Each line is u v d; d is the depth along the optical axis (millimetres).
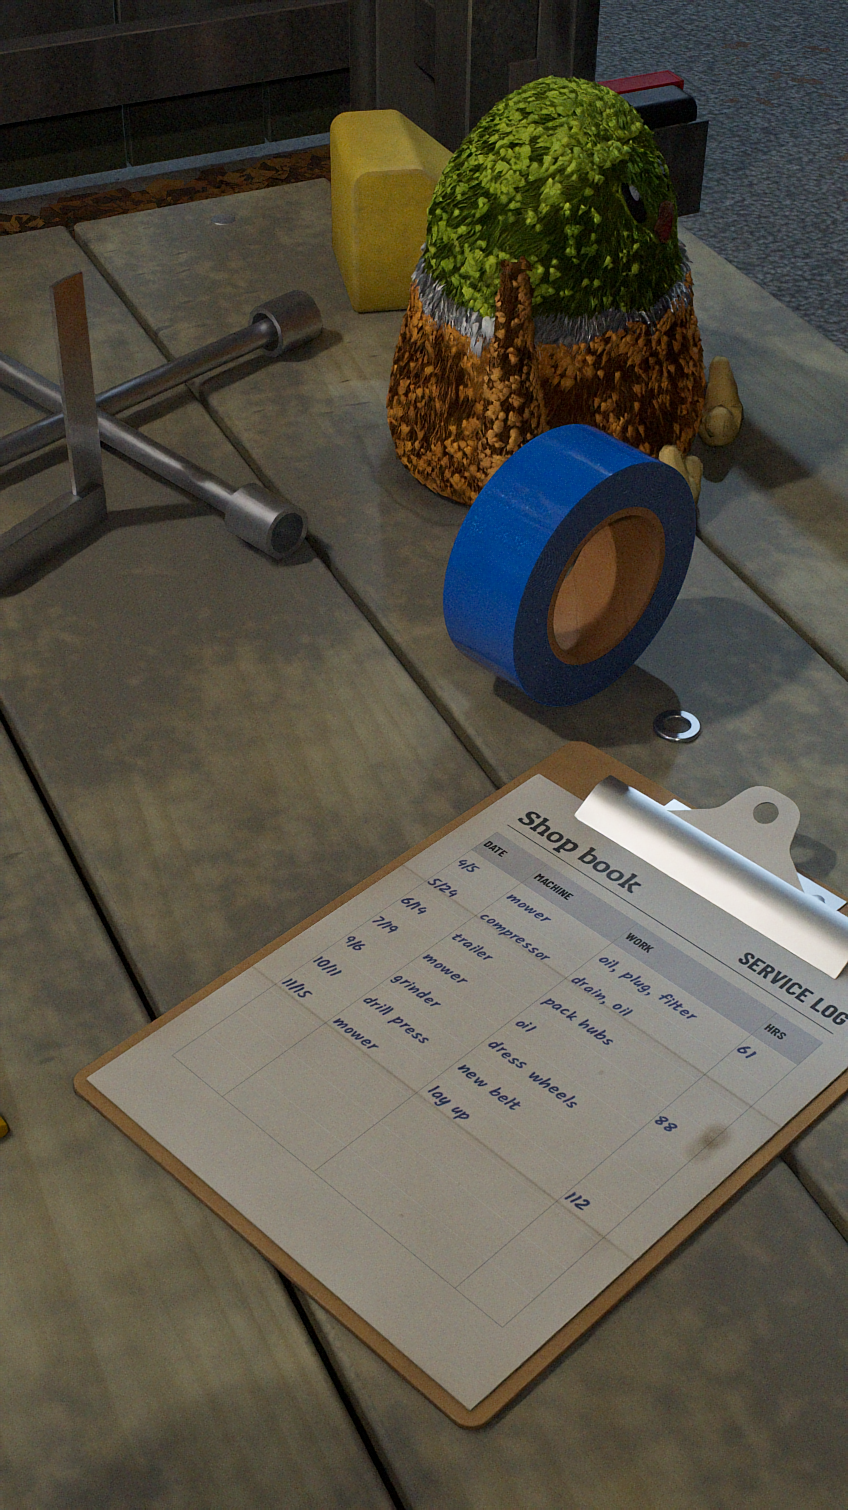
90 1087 823
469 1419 709
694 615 1088
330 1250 762
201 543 1136
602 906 907
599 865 928
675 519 1007
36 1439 704
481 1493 691
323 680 1041
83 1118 815
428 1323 737
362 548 1133
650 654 1060
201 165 2707
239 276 1388
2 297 1361
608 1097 821
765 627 1080
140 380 1229
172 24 2528
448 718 1030
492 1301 745
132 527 1148
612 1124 810
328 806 965
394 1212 776
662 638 1071
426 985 868
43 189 2643
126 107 2602
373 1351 731
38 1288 752
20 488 1178
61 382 1084
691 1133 807
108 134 2610
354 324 1337
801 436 1235
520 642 962
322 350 1309
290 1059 835
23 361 1294
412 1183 786
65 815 958
